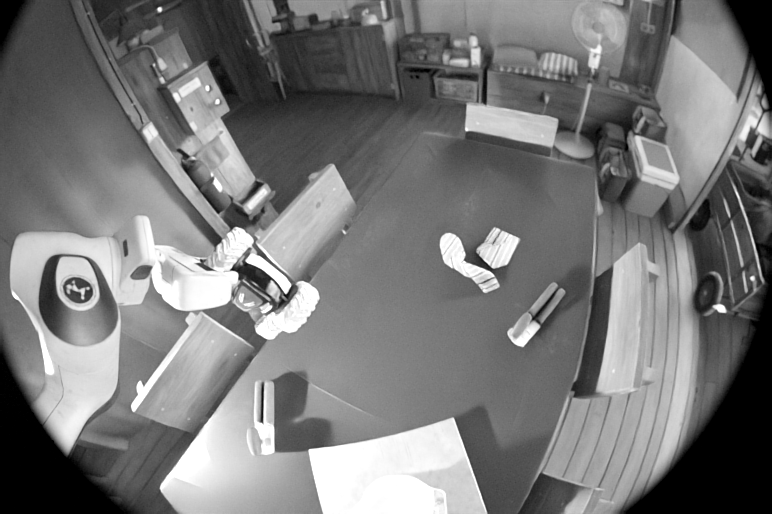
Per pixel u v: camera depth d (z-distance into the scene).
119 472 0.724
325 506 0.347
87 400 0.139
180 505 0.315
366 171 2.293
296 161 2.596
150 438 0.966
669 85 1.465
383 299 0.704
